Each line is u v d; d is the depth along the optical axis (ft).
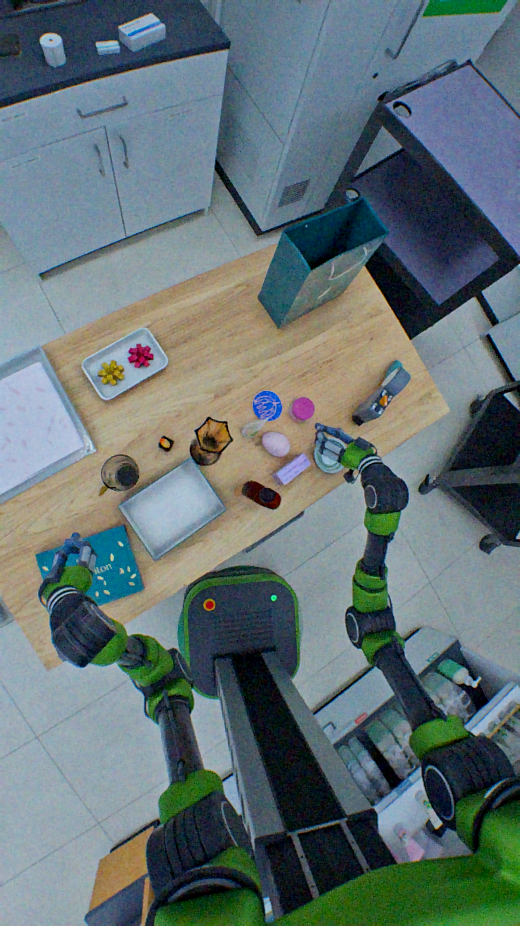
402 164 4.997
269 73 4.252
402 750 4.349
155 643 2.452
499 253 3.653
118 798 5.051
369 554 2.785
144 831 4.852
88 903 4.710
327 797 2.359
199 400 3.223
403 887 1.271
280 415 3.343
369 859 1.865
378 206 4.781
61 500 2.876
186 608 4.878
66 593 1.960
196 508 3.088
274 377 3.401
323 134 4.808
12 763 4.802
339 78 3.972
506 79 5.896
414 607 6.491
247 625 5.013
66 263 5.931
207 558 3.067
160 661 2.419
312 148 4.983
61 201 4.547
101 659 1.877
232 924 1.103
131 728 5.246
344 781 2.504
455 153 3.574
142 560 2.953
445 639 5.575
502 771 1.735
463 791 1.665
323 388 3.493
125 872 4.271
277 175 5.260
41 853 4.687
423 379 3.753
